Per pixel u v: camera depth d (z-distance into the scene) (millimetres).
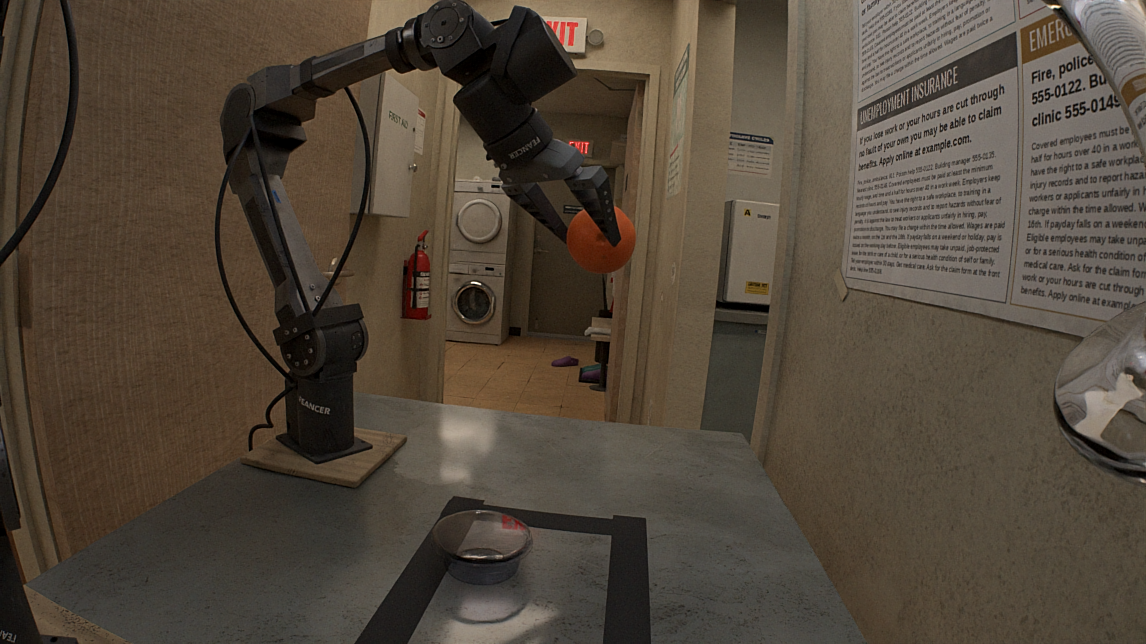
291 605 326
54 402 654
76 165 656
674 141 2322
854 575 498
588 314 6471
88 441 723
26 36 555
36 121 570
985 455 332
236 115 537
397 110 1902
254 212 560
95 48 640
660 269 2550
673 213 2228
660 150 2724
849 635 333
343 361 579
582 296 6446
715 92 1764
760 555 450
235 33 957
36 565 667
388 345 2435
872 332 535
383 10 1902
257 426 601
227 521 414
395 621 331
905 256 474
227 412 1098
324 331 541
